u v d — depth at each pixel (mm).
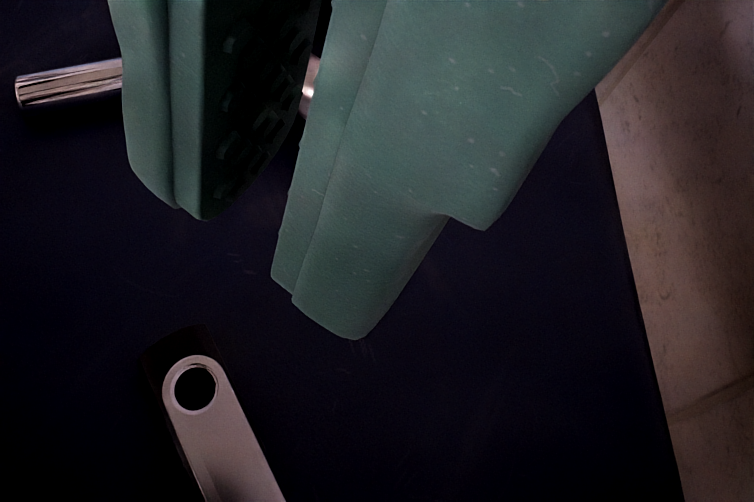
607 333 233
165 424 184
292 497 187
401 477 195
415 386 211
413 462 198
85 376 194
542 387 218
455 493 195
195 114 61
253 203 234
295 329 213
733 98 377
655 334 412
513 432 208
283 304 217
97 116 242
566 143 277
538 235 250
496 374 218
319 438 197
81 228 218
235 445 182
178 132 65
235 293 216
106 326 203
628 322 238
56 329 199
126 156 235
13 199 220
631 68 483
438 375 214
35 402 188
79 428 187
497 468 201
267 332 211
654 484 207
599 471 206
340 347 213
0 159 227
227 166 74
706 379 364
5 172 225
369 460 196
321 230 60
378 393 207
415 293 228
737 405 341
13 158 228
